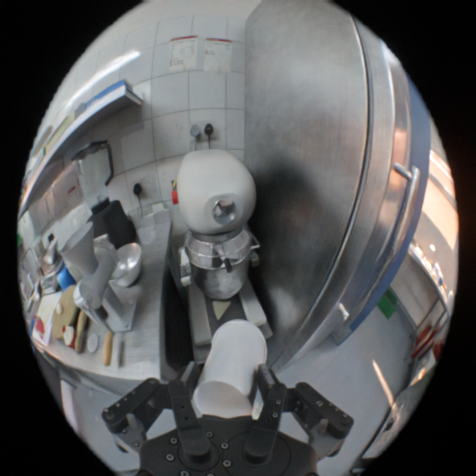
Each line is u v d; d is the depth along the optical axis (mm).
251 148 582
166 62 301
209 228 326
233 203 305
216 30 255
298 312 439
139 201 600
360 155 155
